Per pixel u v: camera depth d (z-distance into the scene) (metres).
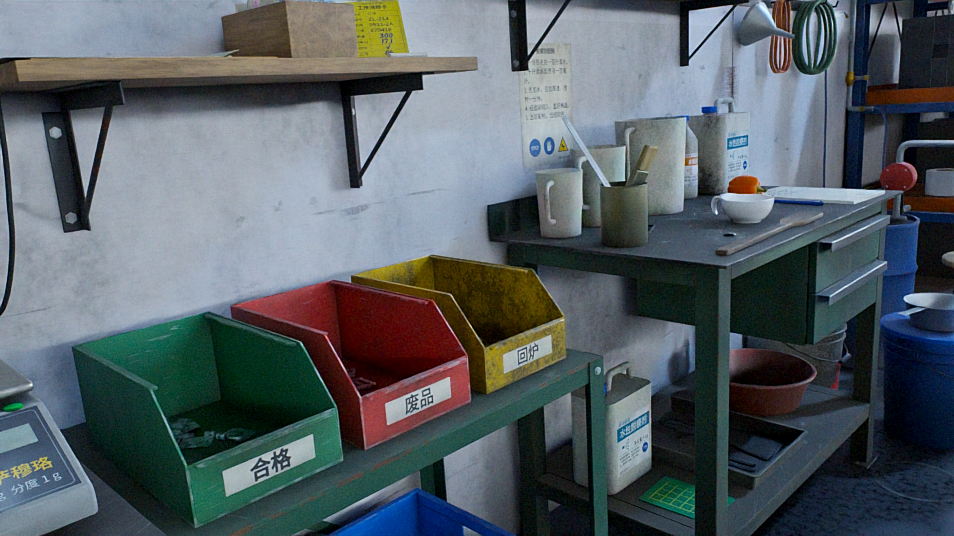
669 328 2.458
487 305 1.393
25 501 0.621
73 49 1.102
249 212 1.334
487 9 1.699
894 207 2.903
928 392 2.268
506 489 1.944
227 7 1.263
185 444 1.025
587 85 1.996
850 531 1.915
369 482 0.943
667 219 1.872
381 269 1.389
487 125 1.742
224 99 1.277
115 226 1.173
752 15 2.490
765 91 2.770
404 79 1.306
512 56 1.772
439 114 1.631
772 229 1.601
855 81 3.314
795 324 1.825
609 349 2.217
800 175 3.093
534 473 1.876
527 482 1.900
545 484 1.855
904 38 3.290
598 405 1.290
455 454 1.791
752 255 1.432
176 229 1.243
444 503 1.547
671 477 1.846
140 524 0.653
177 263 1.251
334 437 0.948
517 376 1.195
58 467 0.657
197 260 1.275
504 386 1.175
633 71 2.143
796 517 1.991
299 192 1.403
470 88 1.689
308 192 1.417
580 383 1.249
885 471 2.193
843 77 3.314
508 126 1.794
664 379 2.473
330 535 1.457
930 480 2.129
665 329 2.440
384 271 1.394
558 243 1.659
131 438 0.918
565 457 1.981
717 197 1.783
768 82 2.779
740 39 2.540
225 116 1.282
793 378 2.286
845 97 3.358
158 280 1.231
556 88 1.904
